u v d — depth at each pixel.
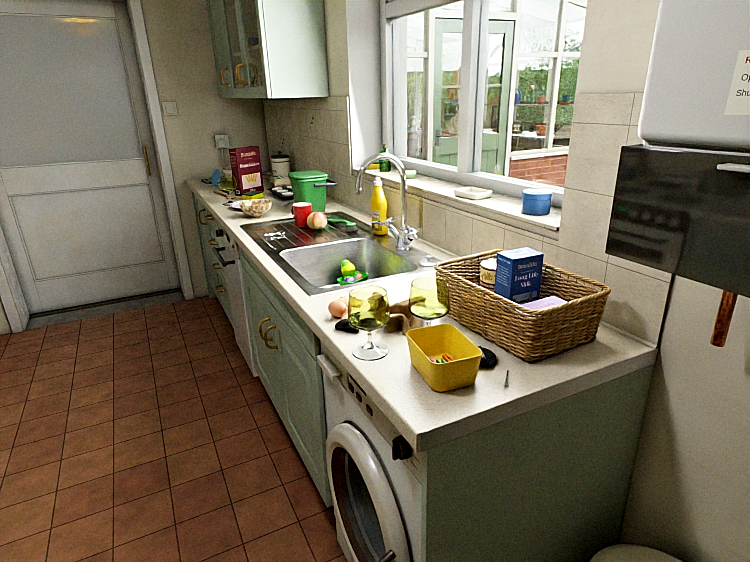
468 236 1.608
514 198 1.598
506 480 0.983
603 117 1.084
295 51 2.308
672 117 0.661
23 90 3.164
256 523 1.782
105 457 2.133
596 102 1.093
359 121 2.294
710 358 0.982
